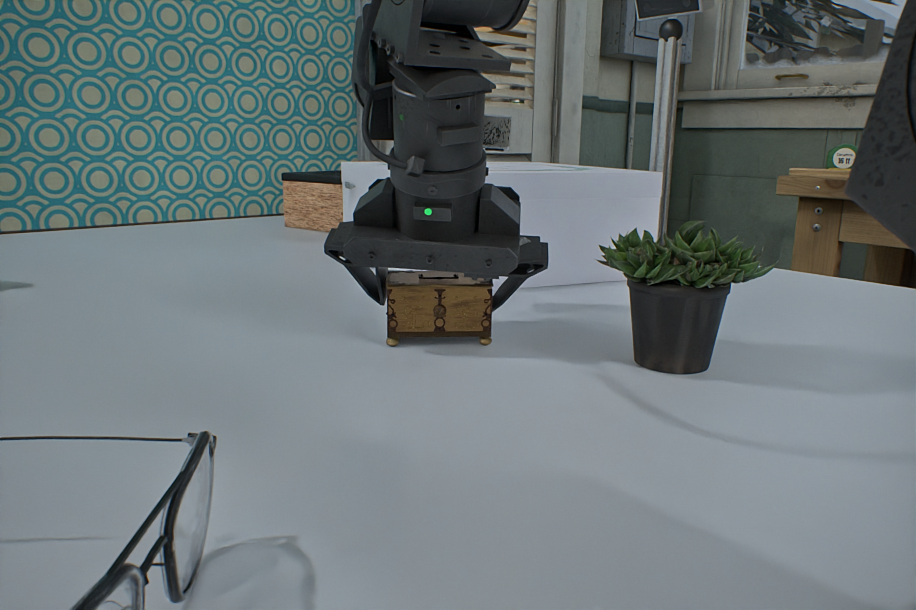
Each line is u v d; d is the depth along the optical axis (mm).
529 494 290
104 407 374
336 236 493
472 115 424
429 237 462
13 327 522
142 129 1078
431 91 397
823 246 1486
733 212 2234
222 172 1174
